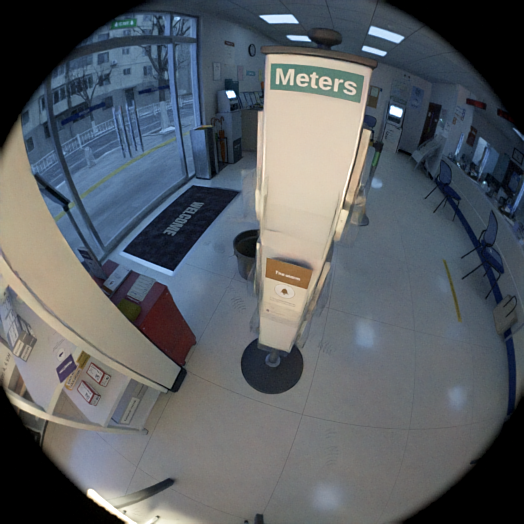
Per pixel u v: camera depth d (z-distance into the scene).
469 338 1.264
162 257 1.826
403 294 1.624
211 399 1.083
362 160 0.262
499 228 1.553
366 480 0.690
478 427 0.659
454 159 3.107
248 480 0.750
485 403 0.787
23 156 0.154
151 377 0.818
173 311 0.967
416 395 1.036
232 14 1.518
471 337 1.267
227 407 1.057
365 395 1.092
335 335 1.390
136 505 0.459
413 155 4.119
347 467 0.779
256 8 1.327
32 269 0.256
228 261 1.822
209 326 1.414
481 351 1.146
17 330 0.333
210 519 0.519
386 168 3.767
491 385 0.878
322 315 1.498
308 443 0.913
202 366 1.220
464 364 1.110
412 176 3.723
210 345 1.321
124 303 0.767
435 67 1.710
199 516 0.524
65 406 0.804
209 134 2.572
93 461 0.596
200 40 1.581
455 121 2.491
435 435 0.786
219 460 0.828
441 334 1.335
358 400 1.075
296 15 1.534
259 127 0.277
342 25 1.610
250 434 0.952
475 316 1.413
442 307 1.516
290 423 1.002
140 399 0.913
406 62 2.392
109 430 0.562
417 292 1.637
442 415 0.878
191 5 0.945
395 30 1.080
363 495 0.611
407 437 0.841
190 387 1.120
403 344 1.314
